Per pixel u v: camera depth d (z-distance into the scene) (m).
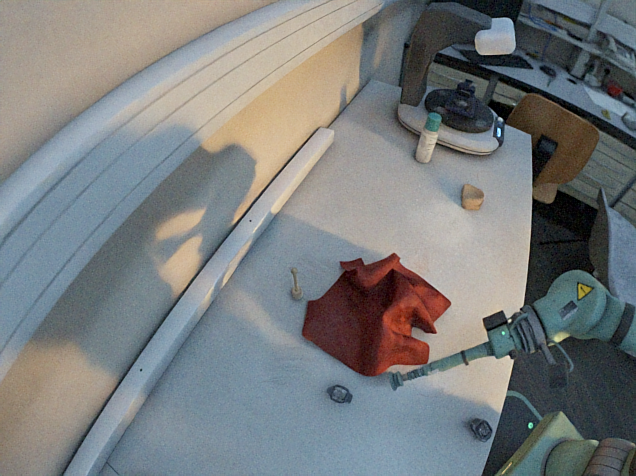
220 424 0.466
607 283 1.075
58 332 0.320
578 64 1.302
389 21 1.056
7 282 0.197
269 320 0.582
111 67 0.272
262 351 0.546
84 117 0.258
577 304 0.321
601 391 1.123
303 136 0.809
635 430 0.965
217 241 0.629
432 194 0.771
